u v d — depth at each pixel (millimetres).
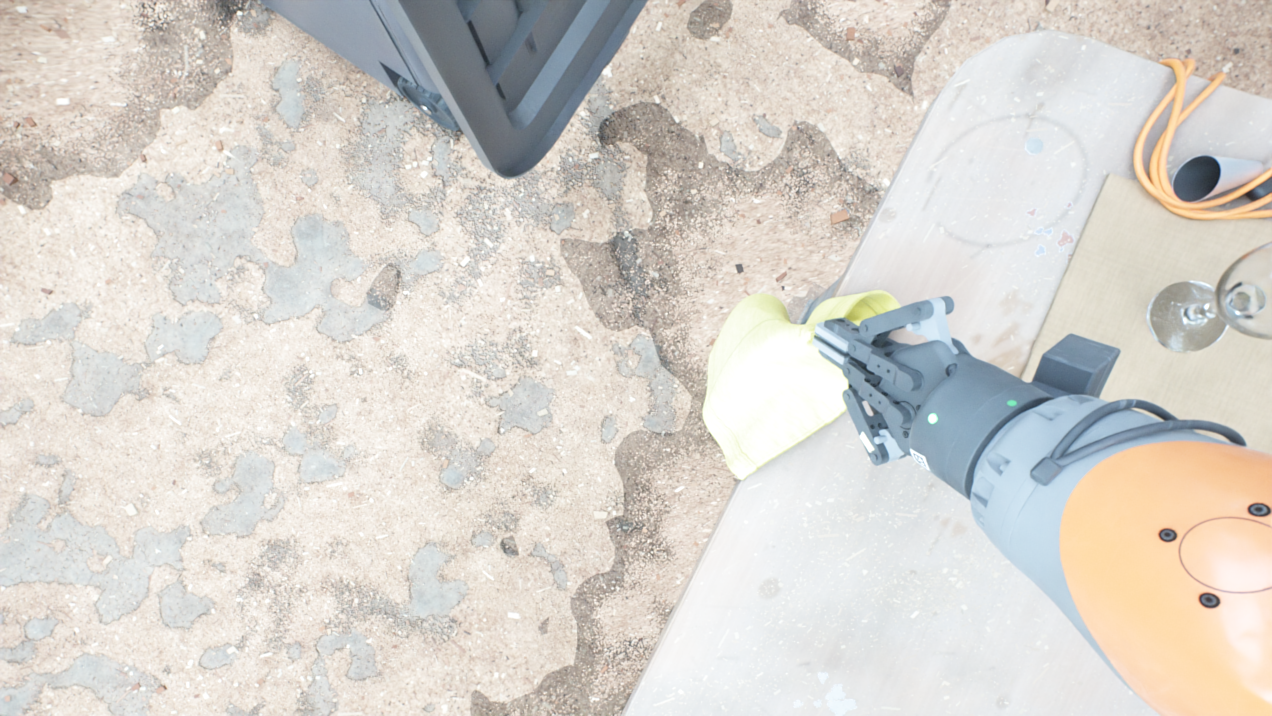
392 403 1441
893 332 681
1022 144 688
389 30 1167
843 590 670
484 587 1425
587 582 1425
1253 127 688
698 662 668
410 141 1463
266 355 1445
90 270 1452
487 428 1438
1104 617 375
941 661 668
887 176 1459
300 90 1467
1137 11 1471
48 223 1455
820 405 670
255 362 1444
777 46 1470
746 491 674
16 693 1418
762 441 672
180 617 1423
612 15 1300
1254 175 670
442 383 1442
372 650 1420
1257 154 687
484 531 1430
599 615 1419
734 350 731
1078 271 679
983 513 441
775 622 669
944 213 685
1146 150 687
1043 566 407
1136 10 1471
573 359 1444
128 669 1419
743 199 1453
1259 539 333
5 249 1453
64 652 1421
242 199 1458
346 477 1434
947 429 465
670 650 668
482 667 1419
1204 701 341
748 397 707
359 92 1467
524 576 1426
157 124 1464
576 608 1423
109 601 1425
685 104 1466
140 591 1425
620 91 1467
